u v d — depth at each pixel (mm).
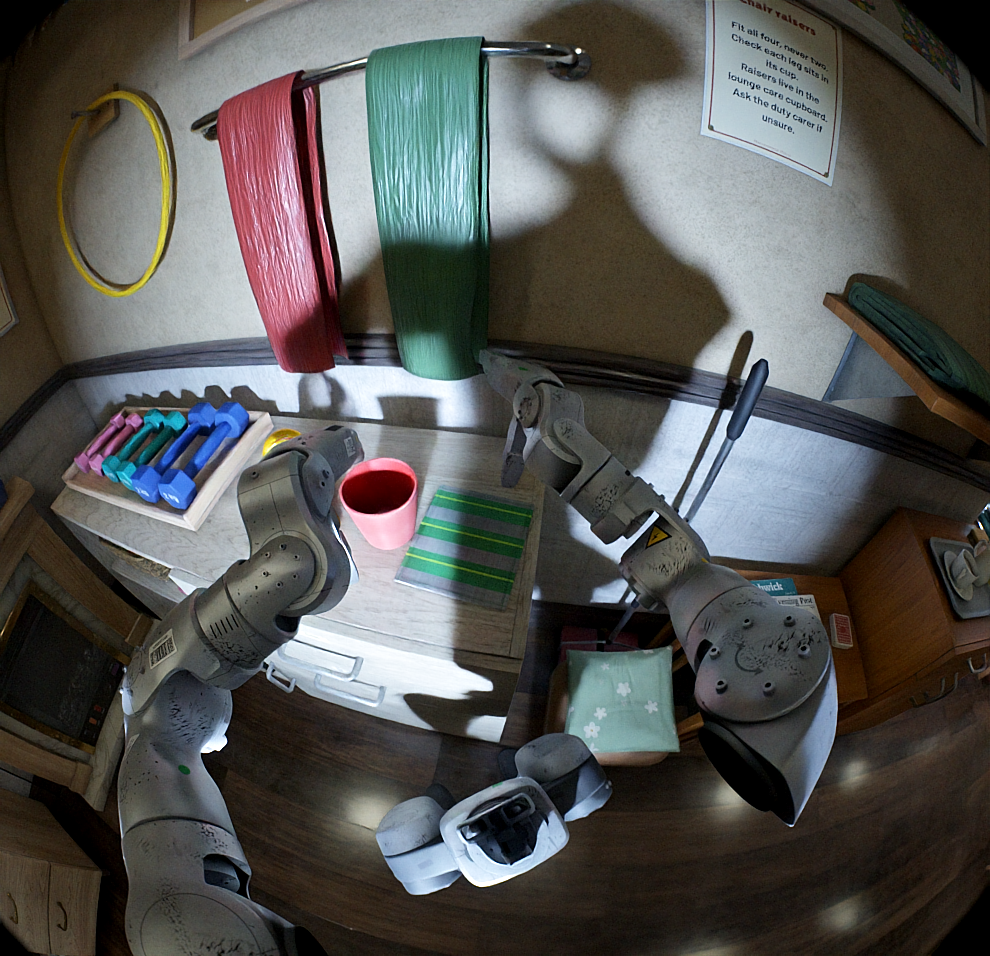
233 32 215
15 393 618
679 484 752
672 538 293
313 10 217
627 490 312
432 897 687
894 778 638
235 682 194
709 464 699
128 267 554
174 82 263
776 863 608
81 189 380
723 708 130
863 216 287
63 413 851
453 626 477
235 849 109
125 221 468
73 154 300
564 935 586
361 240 515
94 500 618
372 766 965
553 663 1203
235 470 660
